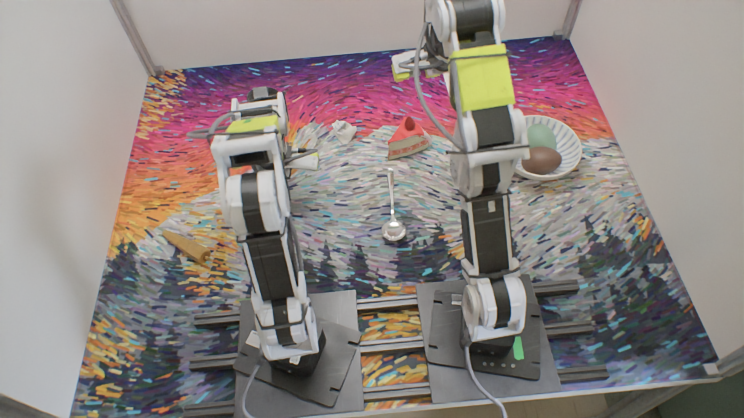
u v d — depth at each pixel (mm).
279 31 1254
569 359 867
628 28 1040
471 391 820
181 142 1180
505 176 693
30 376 764
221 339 913
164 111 1239
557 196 1053
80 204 942
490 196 704
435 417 1273
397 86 1253
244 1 1181
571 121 1165
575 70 1257
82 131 972
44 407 789
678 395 1281
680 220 927
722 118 797
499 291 733
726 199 805
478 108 647
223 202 641
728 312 824
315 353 819
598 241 991
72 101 947
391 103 1221
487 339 799
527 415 1267
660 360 860
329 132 1178
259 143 636
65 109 921
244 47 1284
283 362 793
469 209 726
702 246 873
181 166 1140
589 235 999
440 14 651
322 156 1139
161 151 1168
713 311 860
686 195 903
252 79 1289
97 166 1015
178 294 966
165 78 1305
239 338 885
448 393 820
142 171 1137
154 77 1309
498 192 734
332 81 1272
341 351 856
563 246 988
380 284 960
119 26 1171
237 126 723
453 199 1060
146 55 1260
